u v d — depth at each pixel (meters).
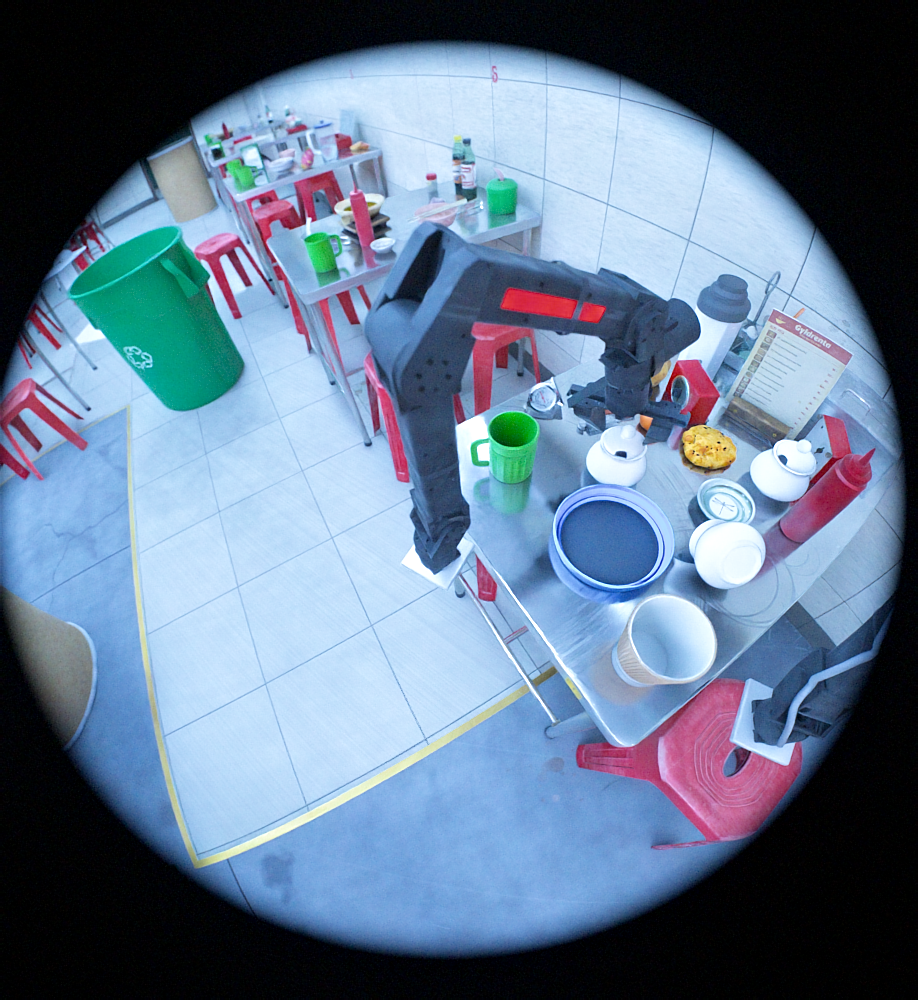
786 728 0.372
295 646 1.330
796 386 0.623
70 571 1.588
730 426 0.727
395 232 1.349
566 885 0.894
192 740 1.179
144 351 1.736
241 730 1.190
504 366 1.994
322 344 2.290
